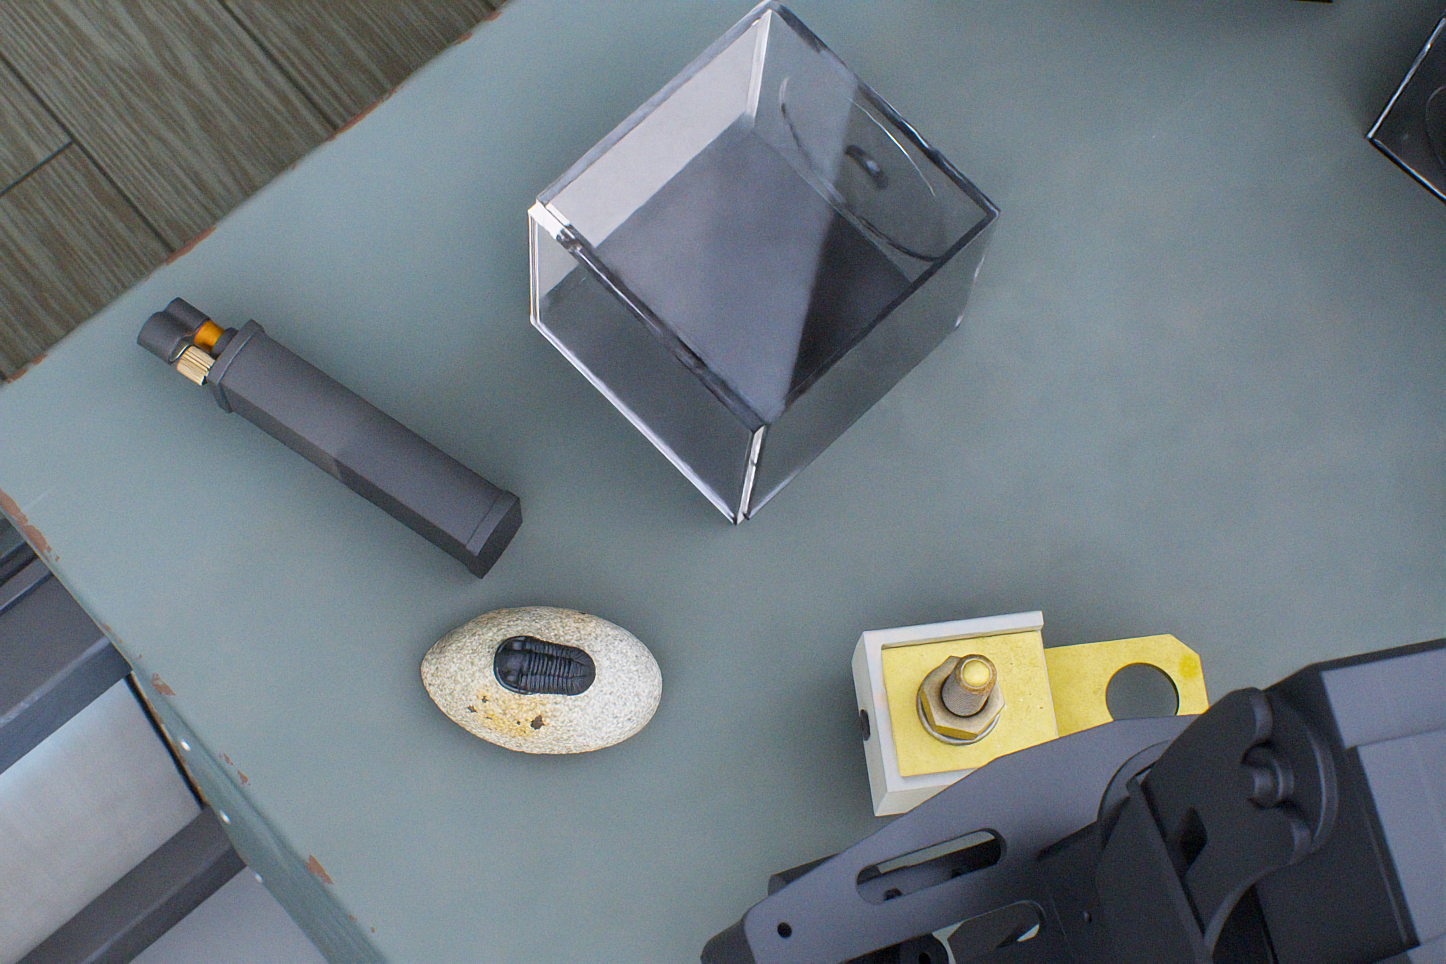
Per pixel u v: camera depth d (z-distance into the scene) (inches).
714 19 31.46
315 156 30.79
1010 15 31.63
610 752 29.09
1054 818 22.78
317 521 29.64
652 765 29.07
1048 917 22.48
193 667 29.14
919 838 22.35
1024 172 31.11
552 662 28.15
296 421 28.76
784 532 29.83
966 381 30.39
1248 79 31.54
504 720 28.38
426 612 29.41
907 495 30.00
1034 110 31.32
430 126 30.95
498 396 30.11
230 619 29.30
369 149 30.84
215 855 54.54
